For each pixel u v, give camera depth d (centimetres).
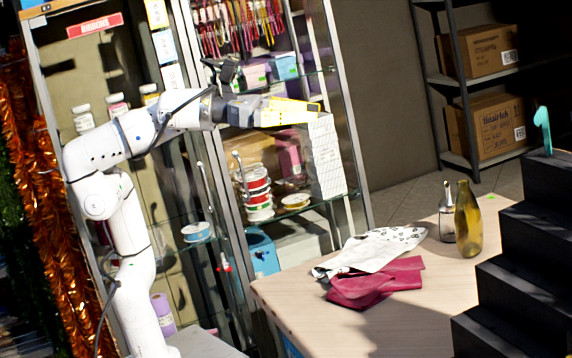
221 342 158.9
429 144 480.7
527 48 494.4
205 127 123.1
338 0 435.8
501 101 447.5
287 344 143.5
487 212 161.6
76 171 125.6
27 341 220.9
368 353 115.5
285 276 154.1
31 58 165.6
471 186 439.7
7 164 195.7
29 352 220.4
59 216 188.6
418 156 479.6
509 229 89.8
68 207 188.5
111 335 198.8
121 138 123.1
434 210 415.5
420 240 155.3
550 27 481.8
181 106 119.9
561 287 79.7
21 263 204.2
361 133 460.8
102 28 171.0
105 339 202.6
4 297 234.6
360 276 142.8
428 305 126.4
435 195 439.7
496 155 449.9
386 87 460.1
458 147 467.3
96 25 170.3
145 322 135.4
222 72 120.5
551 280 82.1
